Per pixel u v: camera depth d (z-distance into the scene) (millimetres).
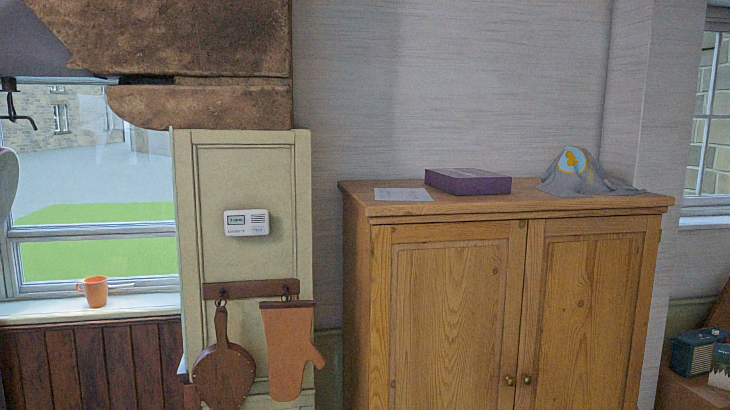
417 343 1428
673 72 1793
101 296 1748
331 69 1748
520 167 1976
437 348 1445
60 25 1159
